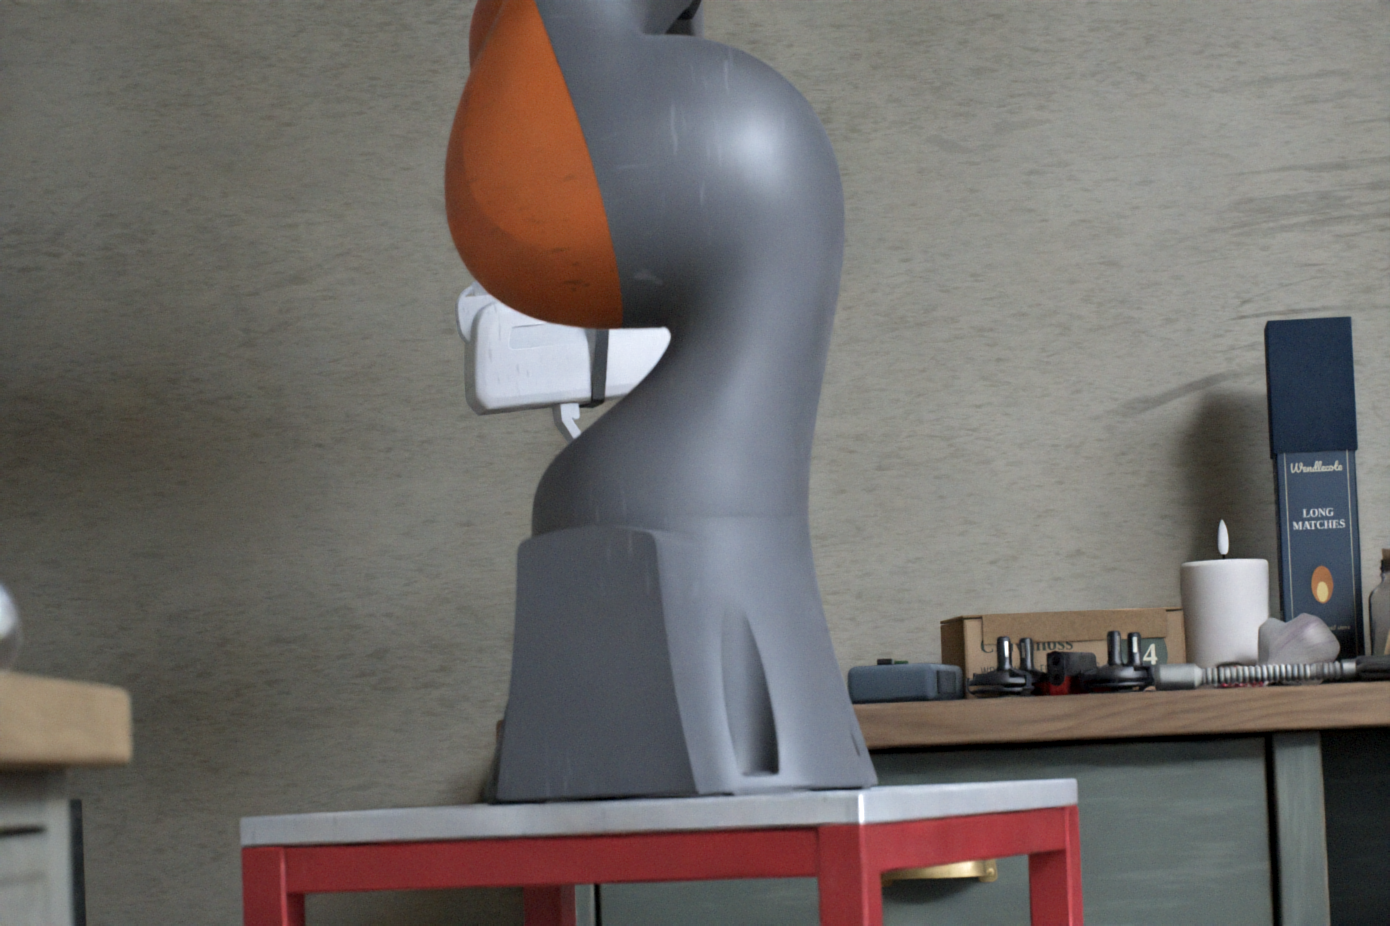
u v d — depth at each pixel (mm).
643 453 2414
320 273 3340
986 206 3344
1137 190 3345
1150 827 2880
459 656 3317
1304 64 3353
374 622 3319
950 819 2358
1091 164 3347
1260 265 3340
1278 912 2877
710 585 2392
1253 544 3323
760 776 2365
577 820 2264
